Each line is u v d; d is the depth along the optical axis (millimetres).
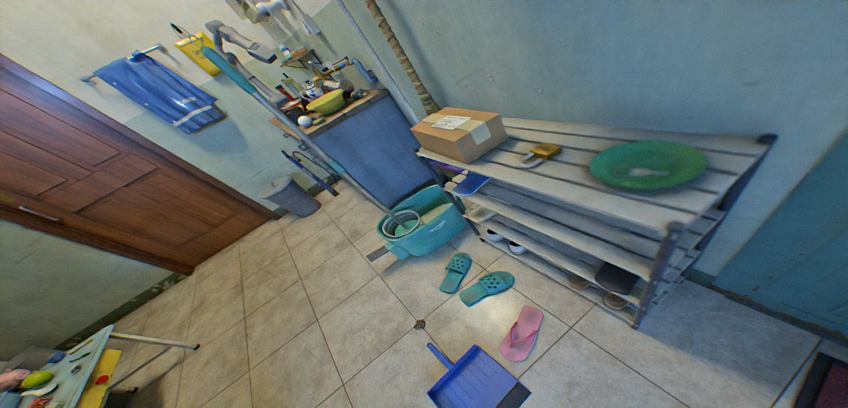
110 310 2049
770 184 468
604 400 728
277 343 1318
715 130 457
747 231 574
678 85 439
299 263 1758
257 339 1390
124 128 1610
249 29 1696
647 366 746
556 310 945
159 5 1462
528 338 873
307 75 1959
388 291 1298
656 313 829
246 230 2375
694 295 827
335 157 1245
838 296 560
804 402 601
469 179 933
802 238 504
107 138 1657
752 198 509
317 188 2448
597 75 516
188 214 2091
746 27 338
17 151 1499
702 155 409
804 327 687
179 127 1682
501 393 823
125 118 1600
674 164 433
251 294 1703
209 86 1727
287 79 1645
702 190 390
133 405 1374
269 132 2030
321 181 2267
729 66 378
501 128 659
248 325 1496
